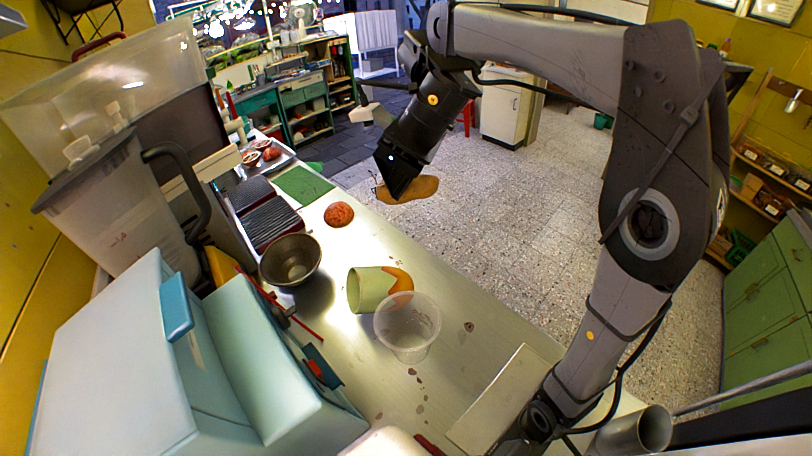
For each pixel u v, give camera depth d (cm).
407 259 58.9
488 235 185.8
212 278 34.2
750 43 61.5
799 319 42.1
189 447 9.1
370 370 42.2
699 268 141.6
